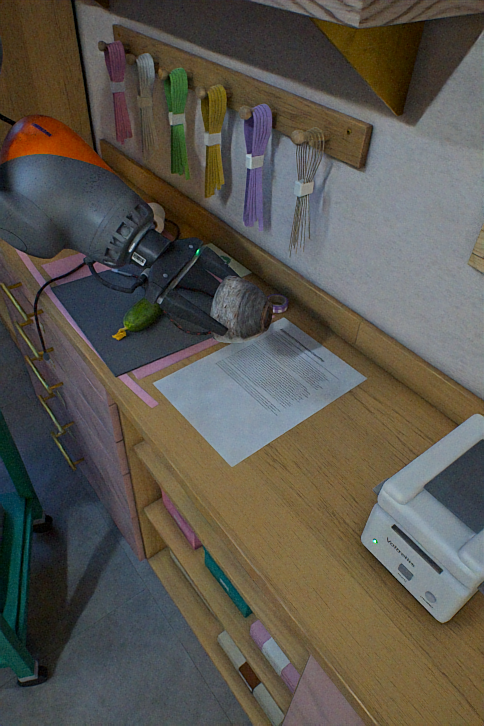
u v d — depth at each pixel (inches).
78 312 37.95
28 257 43.38
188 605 53.15
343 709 24.52
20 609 48.53
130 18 43.84
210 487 27.59
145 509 49.62
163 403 31.89
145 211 25.26
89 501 66.30
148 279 24.95
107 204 24.15
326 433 30.65
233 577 35.17
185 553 46.53
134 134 51.49
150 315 36.10
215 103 35.37
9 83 50.62
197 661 53.18
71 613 56.15
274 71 32.99
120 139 48.71
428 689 20.98
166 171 49.27
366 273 33.54
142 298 36.57
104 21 47.48
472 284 27.61
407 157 27.72
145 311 35.87
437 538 20.54
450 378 31.15
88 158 24.41
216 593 44.02
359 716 21.08
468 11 20.41
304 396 32.79
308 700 28.28
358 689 20.89
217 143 37.70
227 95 36.03
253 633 40.65
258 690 46.45
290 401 32.43
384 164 29.08
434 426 31.39
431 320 30.79
